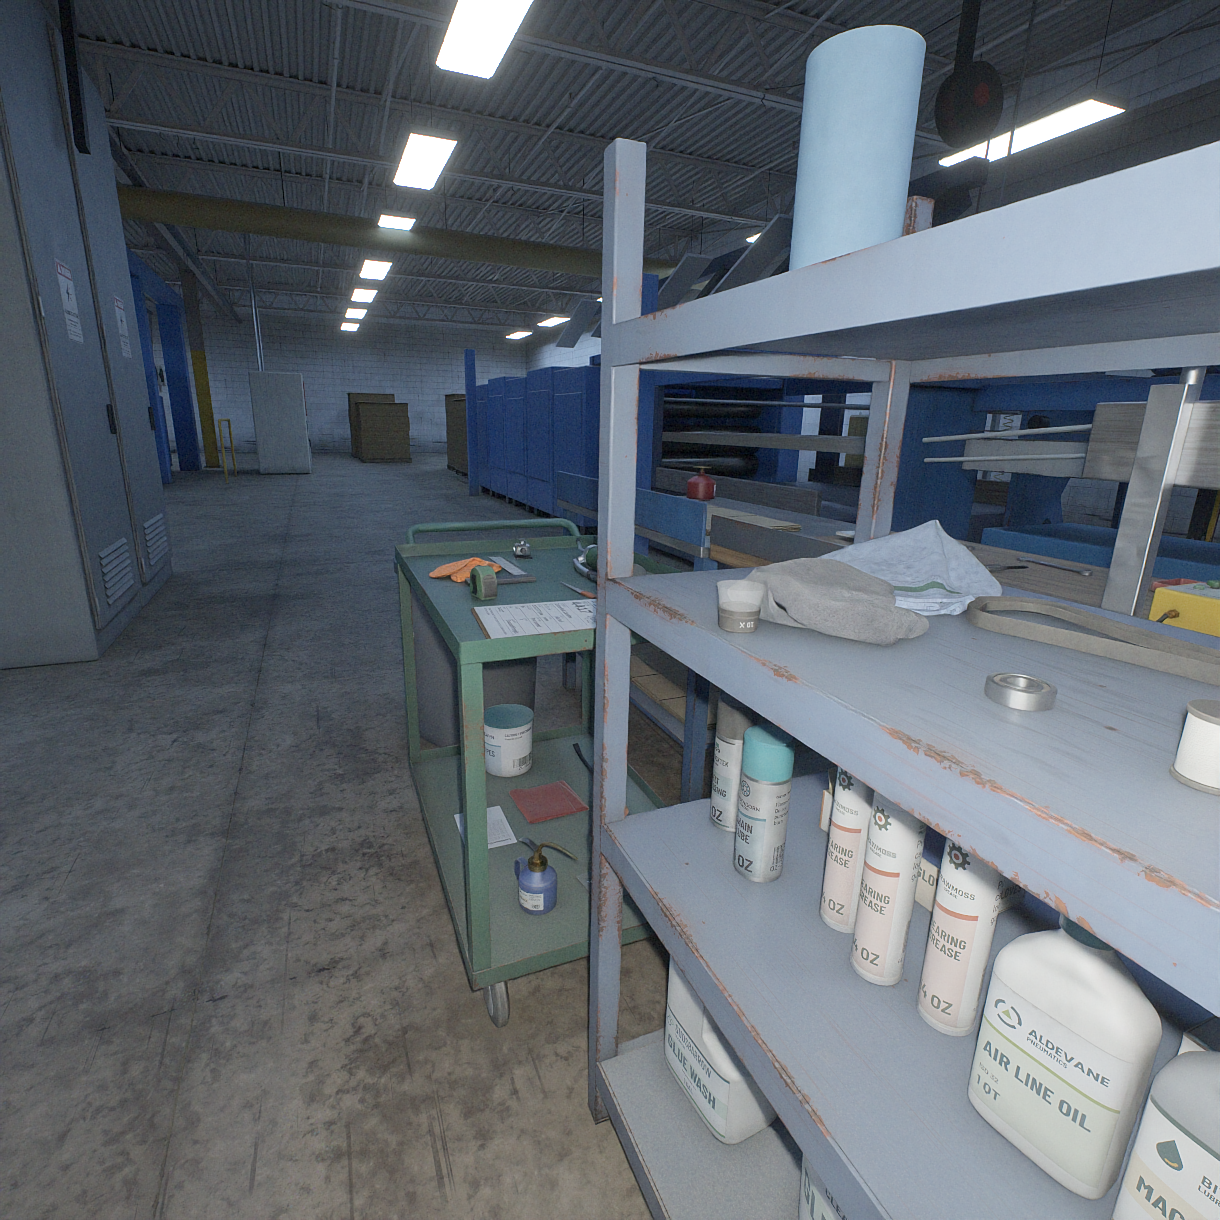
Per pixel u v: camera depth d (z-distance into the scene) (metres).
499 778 1.990
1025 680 0.527
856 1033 0.667
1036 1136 0.544
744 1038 0.680
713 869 0.909
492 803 1.860
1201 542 3.588
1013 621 0.679
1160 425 0.820
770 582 0.676
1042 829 0.369
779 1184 0.954
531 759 2.055
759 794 0.855
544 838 1.708
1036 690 0.507
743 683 0.626
